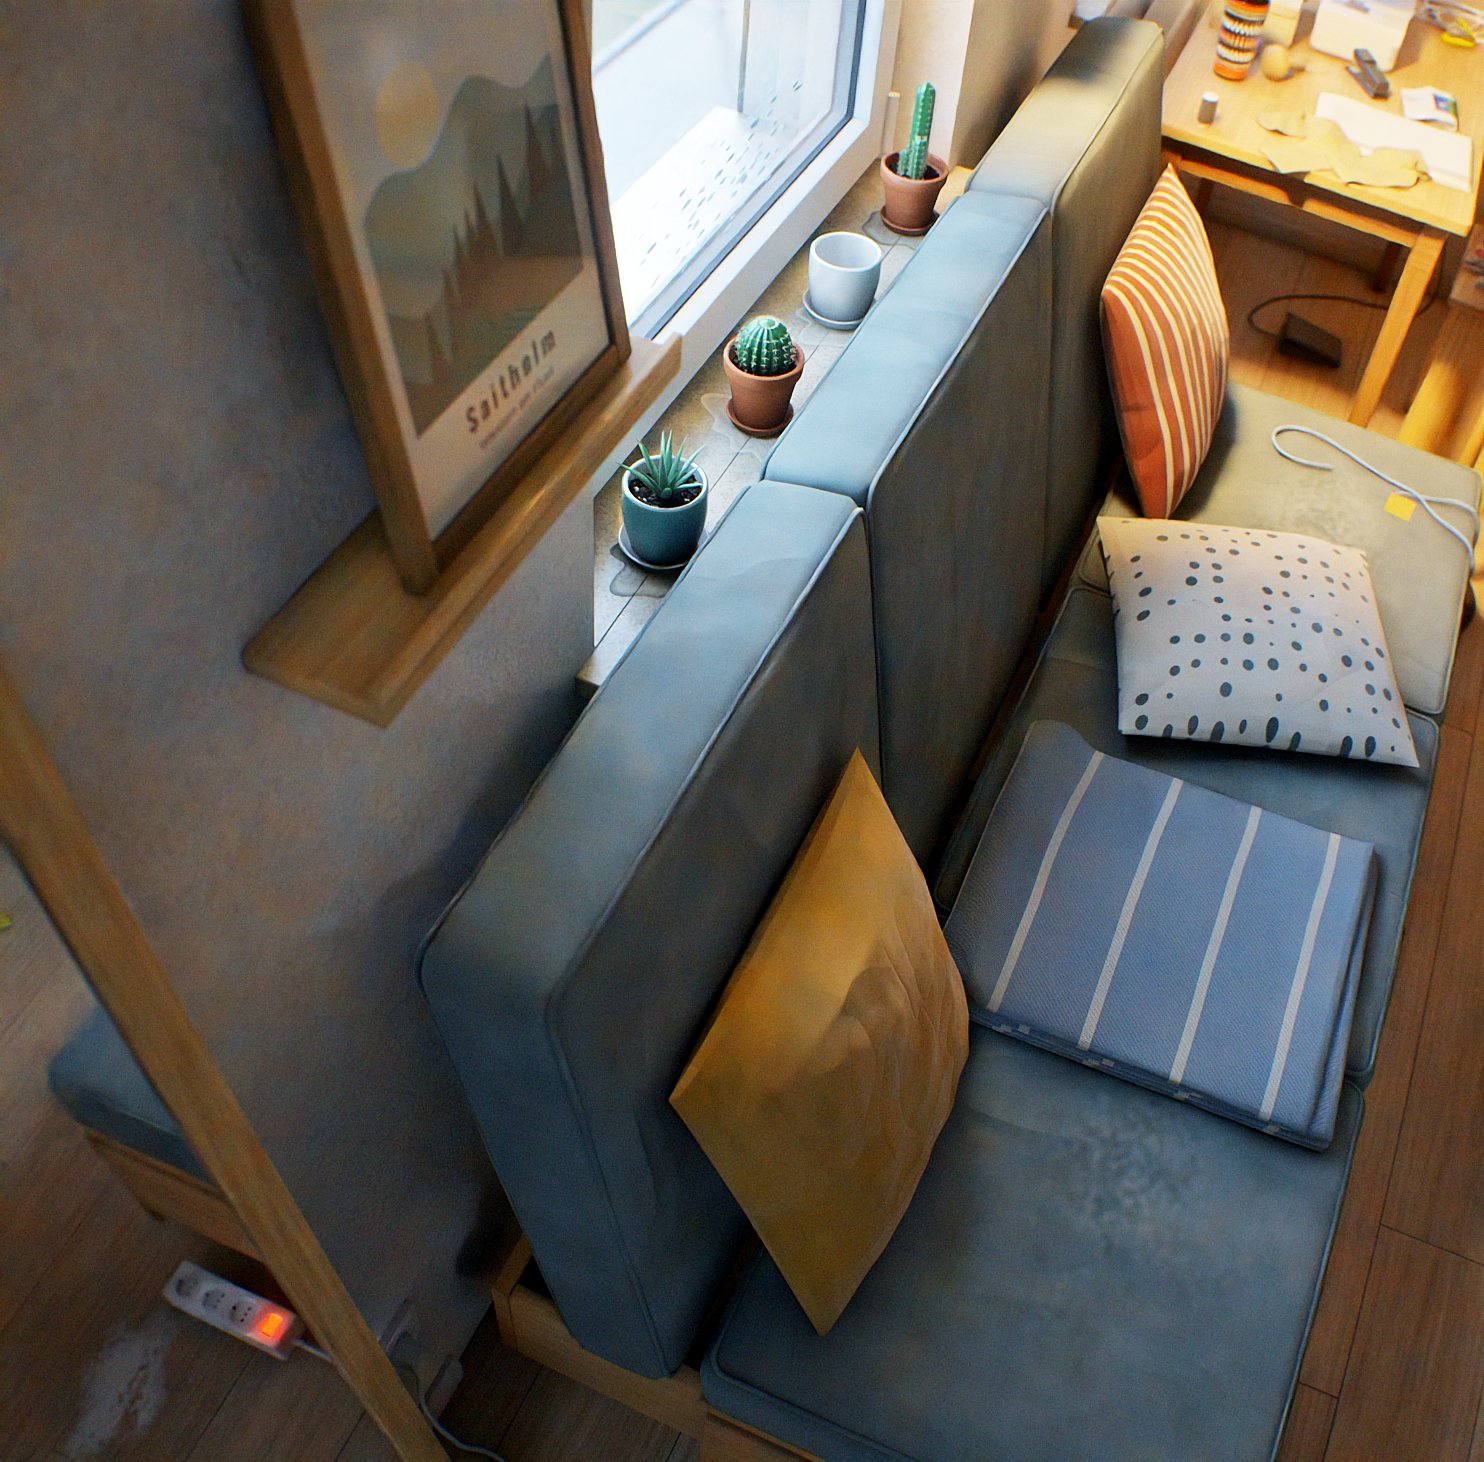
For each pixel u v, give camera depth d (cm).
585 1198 130.7
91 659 75.9
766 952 138.8
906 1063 147.4
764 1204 139.4
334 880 111.3
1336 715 200.8
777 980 137.2
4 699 67.6
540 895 117.4
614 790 124.1
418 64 78.5
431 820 124.0
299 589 92.2
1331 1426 191.1
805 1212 141.5
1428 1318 201.0
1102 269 214.1
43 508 68.4
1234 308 350.5
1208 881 188.6
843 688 151.8
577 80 91.9
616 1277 141.7
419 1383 168.3
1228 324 346.0
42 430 66.4
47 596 70.9
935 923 155.9
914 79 195.5
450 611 90.0
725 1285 188.4
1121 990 177.7
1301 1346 155.8
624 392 103.5
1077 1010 175.4
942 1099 156.0
